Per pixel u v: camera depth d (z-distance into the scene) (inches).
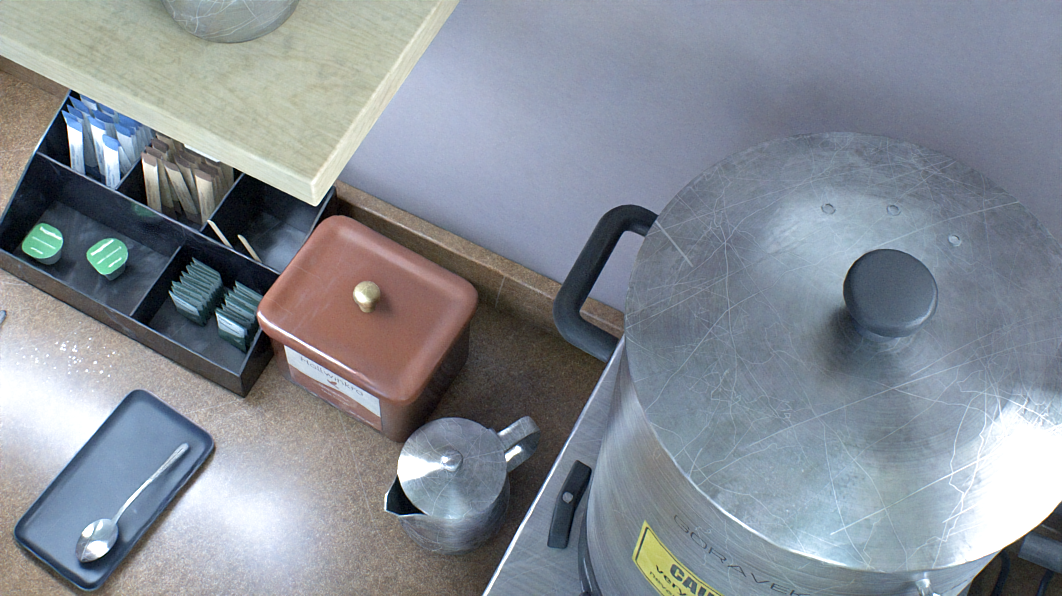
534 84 42.24
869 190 31.94
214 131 34.93
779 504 28.45
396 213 51.76
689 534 31.17
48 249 52.61
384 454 49.90
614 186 44.30
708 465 28.94
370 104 35.53
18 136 56.50
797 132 38.11
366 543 48.21
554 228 47.94
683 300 30.66
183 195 52.31
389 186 51.21
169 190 52.83
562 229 47.74
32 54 36.29
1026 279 30.96
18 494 48.80
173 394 50.91
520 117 43.91
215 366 49.72
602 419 46.48
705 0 35.94
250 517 48.60
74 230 54.14
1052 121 33.21
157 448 49.70
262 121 35.11
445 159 47.93
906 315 28.60
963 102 34.20
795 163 32.62
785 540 28.23
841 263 30.78
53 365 51.38
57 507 48.48
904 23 33.20
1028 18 31.22
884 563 27.99
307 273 48.79
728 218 31.69
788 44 35.69
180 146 52.28
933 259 30.91
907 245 31.08
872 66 34.81
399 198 51.53
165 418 50.29
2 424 50.14
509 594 43.42
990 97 33.63
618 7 37.77
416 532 46.80
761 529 28.35
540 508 44.88
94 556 47.37
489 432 46.68
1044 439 29.14
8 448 49.68
